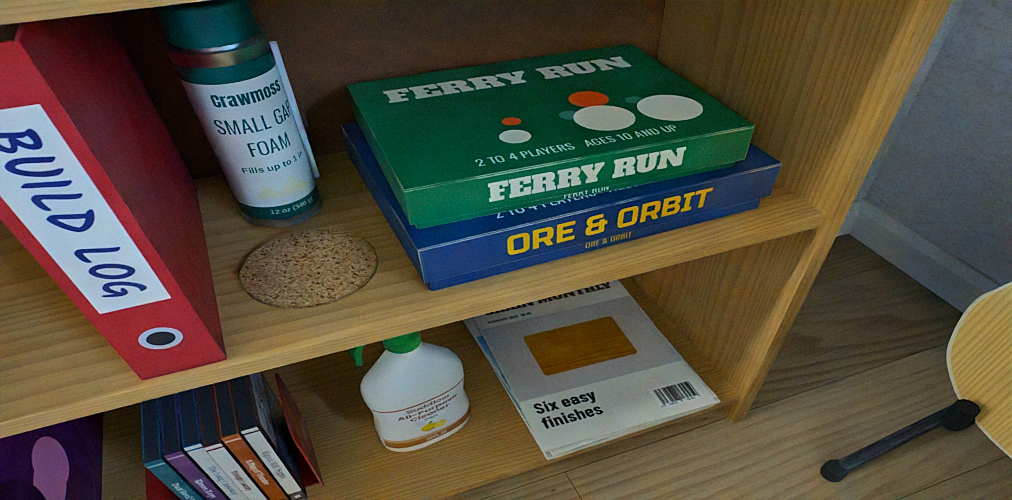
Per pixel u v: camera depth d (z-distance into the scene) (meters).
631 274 0.540
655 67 0.593
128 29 0.523
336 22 0.577
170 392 0.451
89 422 0.772
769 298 0.696
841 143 0.534
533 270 0.526
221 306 0.498
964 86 0.905
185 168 0.602
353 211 0.593
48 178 0.318
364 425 0.793
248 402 0.609
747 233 0.558
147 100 0.533
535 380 0.819
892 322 1.005
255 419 0.594
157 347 0.425
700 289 0.820
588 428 0.762
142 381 0.442
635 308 0.916
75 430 0.737
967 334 0.677
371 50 0.608
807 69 0.539
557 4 0.639
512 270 0.524
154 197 0.420
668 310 0.919
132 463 0.756
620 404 0.788
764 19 0.563
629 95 0.549
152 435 0.583
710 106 0.532
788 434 0.851
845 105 0.516
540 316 0.907
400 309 0.493
